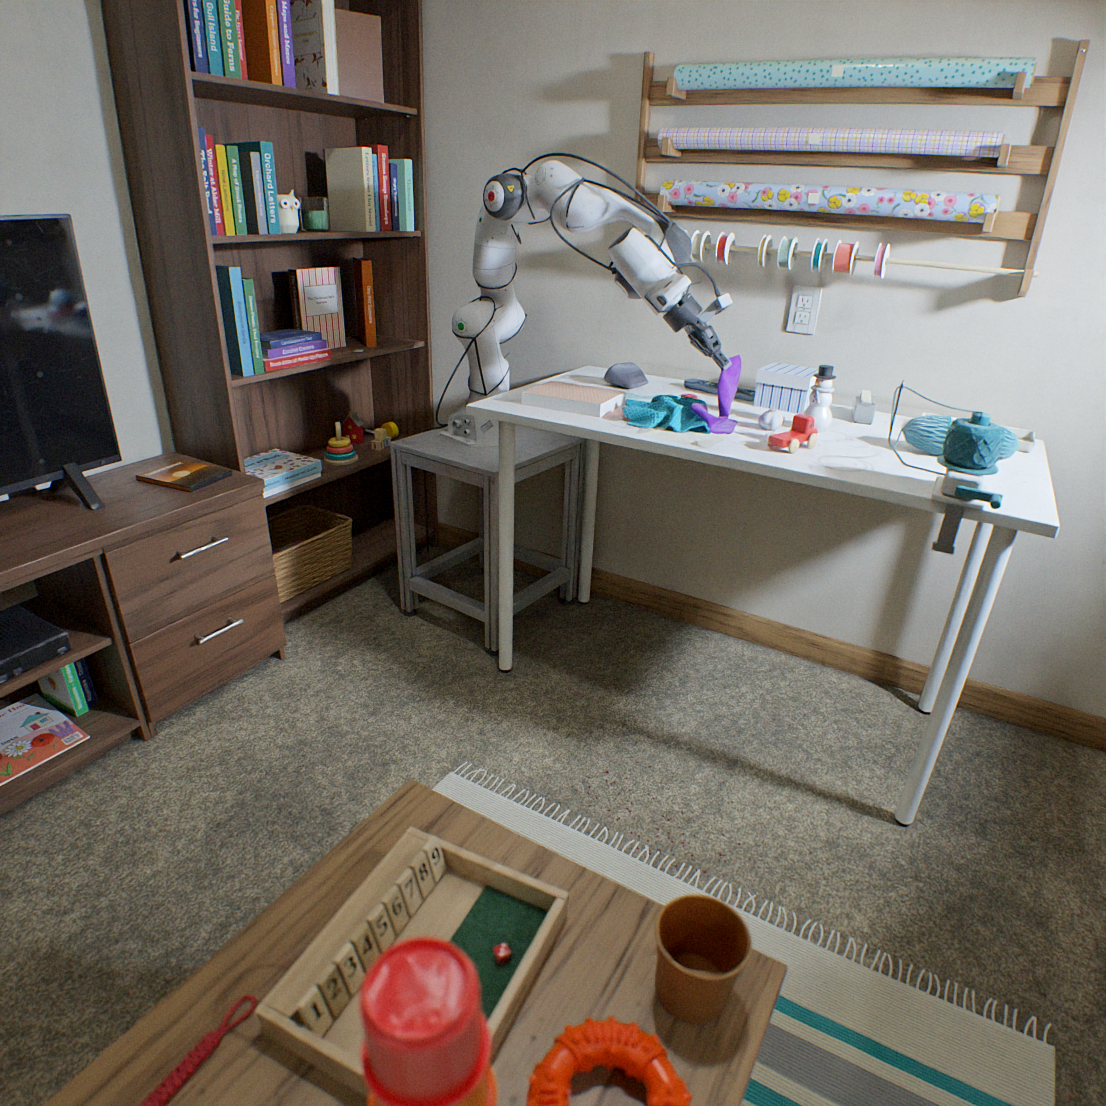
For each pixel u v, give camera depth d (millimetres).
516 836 930
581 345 2117
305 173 2089
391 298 2375
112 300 1729
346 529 2289
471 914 813
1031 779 1658
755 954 784
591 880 871
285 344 1930
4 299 1367
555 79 1860
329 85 1810
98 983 1137
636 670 2027
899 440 1517
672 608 2280
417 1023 383
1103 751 1749
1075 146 1364
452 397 2441
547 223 2028
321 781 1592
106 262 1691
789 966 1218
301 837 1446
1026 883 1384
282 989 688
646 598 2317
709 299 1873
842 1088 1032
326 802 1536
